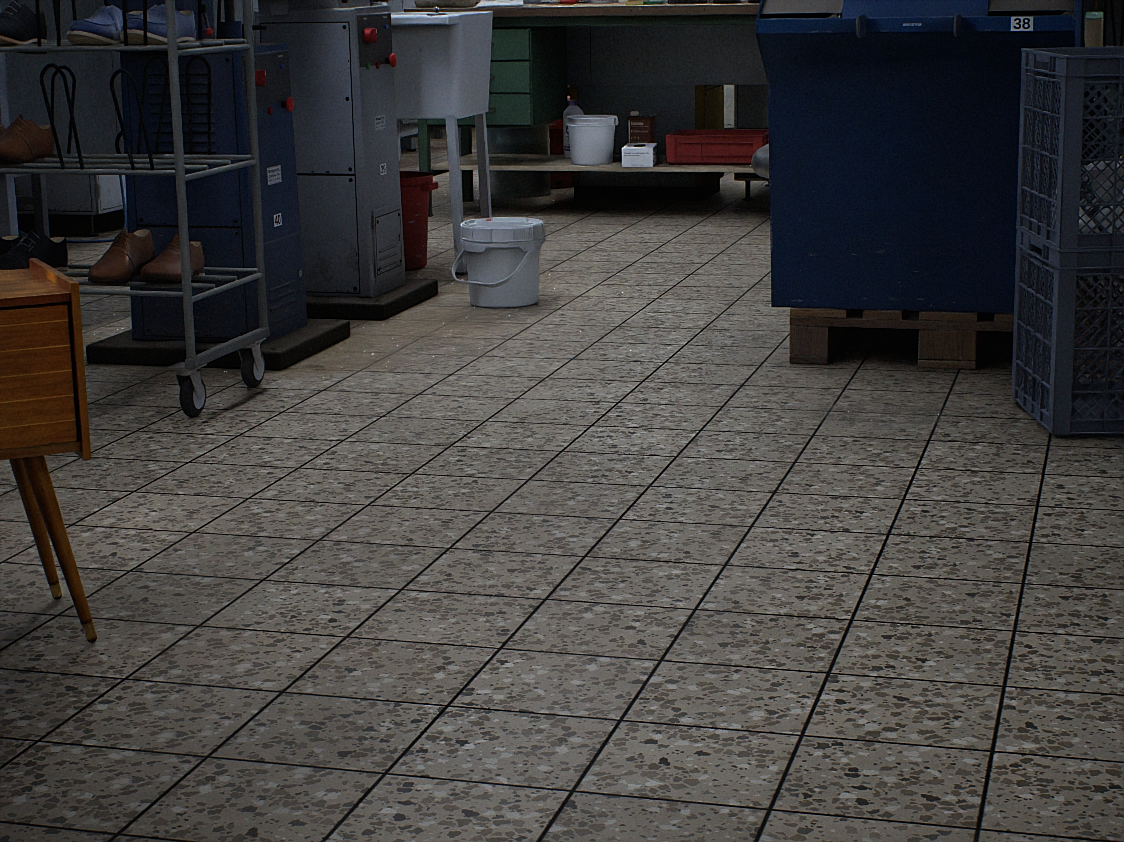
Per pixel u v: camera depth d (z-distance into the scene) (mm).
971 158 4938
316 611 3268
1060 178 4223
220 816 2482
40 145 4893
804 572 3427
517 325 5832
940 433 4410
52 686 2947
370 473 4155
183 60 5211
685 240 7549
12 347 2983
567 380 5047
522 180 9017
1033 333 4486
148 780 2597
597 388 4945
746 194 8781
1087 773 2563
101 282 4749
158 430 4581
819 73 4936
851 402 4735
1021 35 4677
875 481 4015
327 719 2797
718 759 2630
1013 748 2648
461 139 8875
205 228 5298
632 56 8689
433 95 6687
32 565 3552
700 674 2946
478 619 3213
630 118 8484
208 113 4901
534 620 3203
